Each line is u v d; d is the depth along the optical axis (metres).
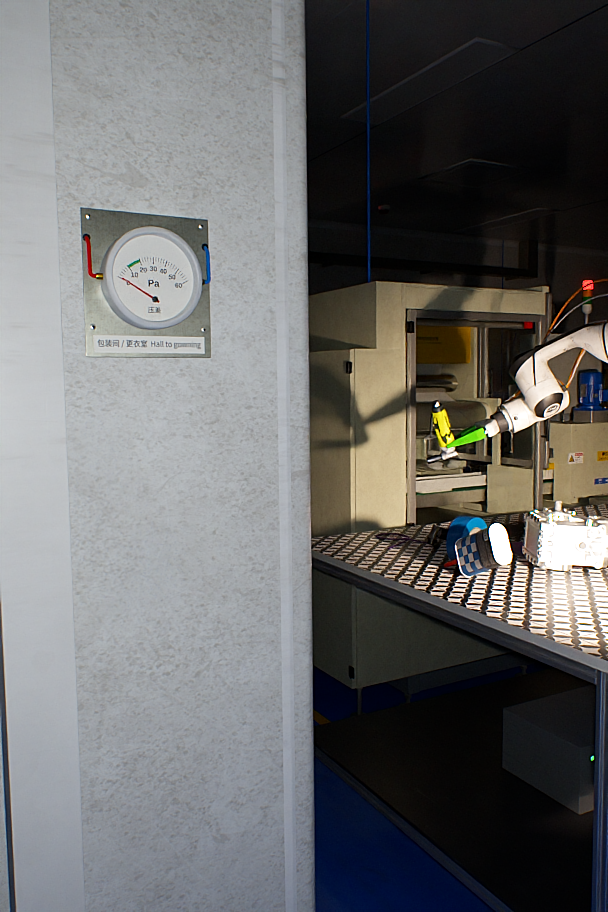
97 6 0.958
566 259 9.232
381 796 2.143
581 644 1.499
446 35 3.579
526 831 1.967
